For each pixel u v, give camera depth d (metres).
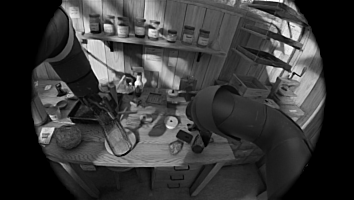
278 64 0.759
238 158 1.301
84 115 0.711
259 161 1.469
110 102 0.346
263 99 0.884
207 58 1.074
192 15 0.869
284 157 0.142
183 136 0.767
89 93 0.316
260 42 1.040
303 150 0.131
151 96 1.026
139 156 0.626
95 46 0.902
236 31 0.967
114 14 0.801
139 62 1.022
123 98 0.961
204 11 0.862
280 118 0.209
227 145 0.772
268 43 1.053
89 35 0.723
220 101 0.233
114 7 0.776
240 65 1.152
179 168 0.896
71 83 0.282
